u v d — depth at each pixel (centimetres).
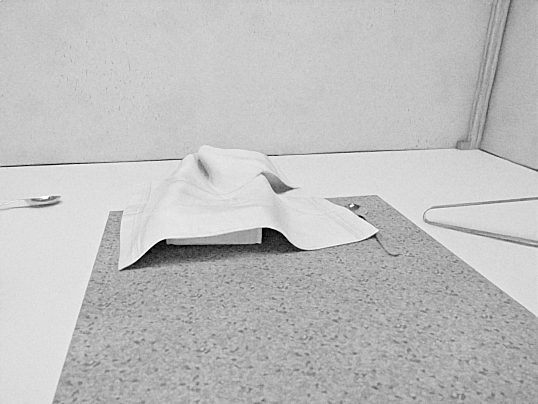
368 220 54.2
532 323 37.0
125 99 79.8
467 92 91.1
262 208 47.7
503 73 87.0
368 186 71.3
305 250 49.2
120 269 44.7
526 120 81.6
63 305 39.7
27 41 73.8
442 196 67.1
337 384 30.4
